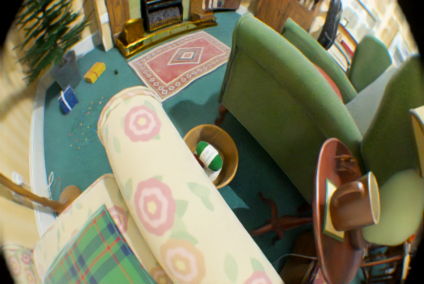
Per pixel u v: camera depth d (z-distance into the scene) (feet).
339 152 0.843
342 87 1.939
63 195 1.588
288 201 2.555
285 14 4.402
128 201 0.535
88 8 2.229
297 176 1.905
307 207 2.157
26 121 1.117
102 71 3.048
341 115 0.975
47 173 1.652
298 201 2.592
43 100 2.140
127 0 2.651
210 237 0.473
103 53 3.459
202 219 0.497
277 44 1.157
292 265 1.711
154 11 3.871
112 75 3.070
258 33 1.220
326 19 1.958
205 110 3.059
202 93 3.254
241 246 0.505
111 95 2.799
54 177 1.705
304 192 1.925
